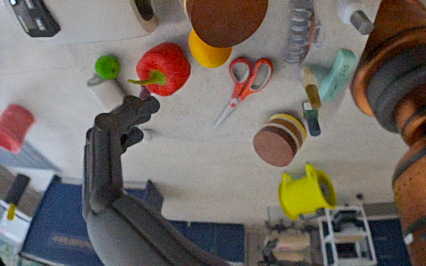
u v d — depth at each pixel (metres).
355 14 0.249
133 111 0.124
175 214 3.477
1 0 0.993
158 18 0.327
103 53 0.380
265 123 0.452
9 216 2.540
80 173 2.600
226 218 3.443
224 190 2.627
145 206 0.086
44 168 2.601
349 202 2.710
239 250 3.273
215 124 0.501
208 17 0.218
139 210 0.082
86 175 0.108
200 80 0.413
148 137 0.527
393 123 0.683
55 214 2.353
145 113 0.135
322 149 1.857
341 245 3.397
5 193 2.820
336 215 2.521
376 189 2.399
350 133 1.672
